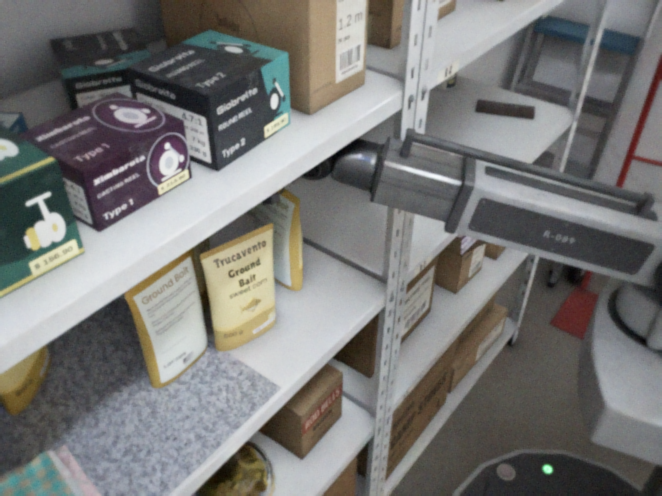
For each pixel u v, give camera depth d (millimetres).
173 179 759
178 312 1009
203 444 983
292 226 1148
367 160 944
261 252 1059
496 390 2245
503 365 2331
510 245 966
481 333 2151
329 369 1434
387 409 1519
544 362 2344
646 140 2439
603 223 913
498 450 2062
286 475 1411
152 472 946
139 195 726
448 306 1818
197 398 1049
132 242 689
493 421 2147
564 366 2331
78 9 996
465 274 1845
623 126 2466
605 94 2447
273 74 817
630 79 2227
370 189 969
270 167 805
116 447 978
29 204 601
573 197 935
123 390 1060
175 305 1001
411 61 948
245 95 785
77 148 685
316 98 902
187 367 1087
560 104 2383
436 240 1371
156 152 721
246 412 1028
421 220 1425
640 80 2345
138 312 954
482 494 1671
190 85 751
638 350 998
